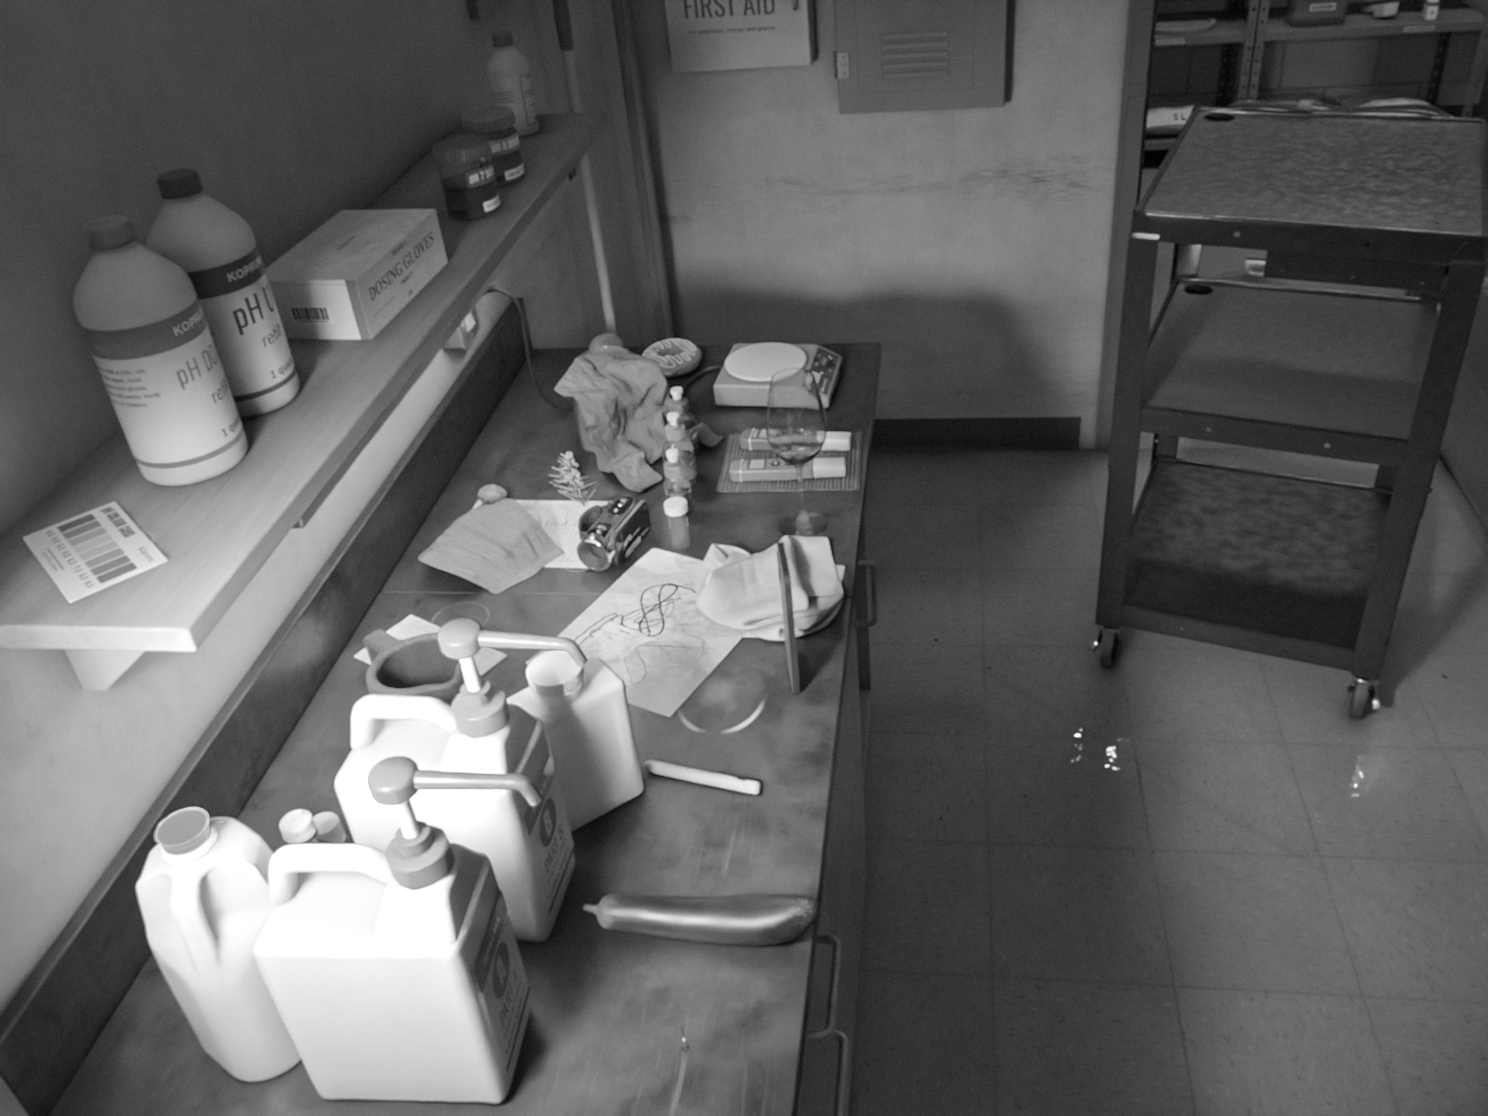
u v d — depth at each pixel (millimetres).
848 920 1829
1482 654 2754
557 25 2369
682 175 3313
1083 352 3452
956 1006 2127
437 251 1459
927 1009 2127
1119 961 2175
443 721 1090
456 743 1077
